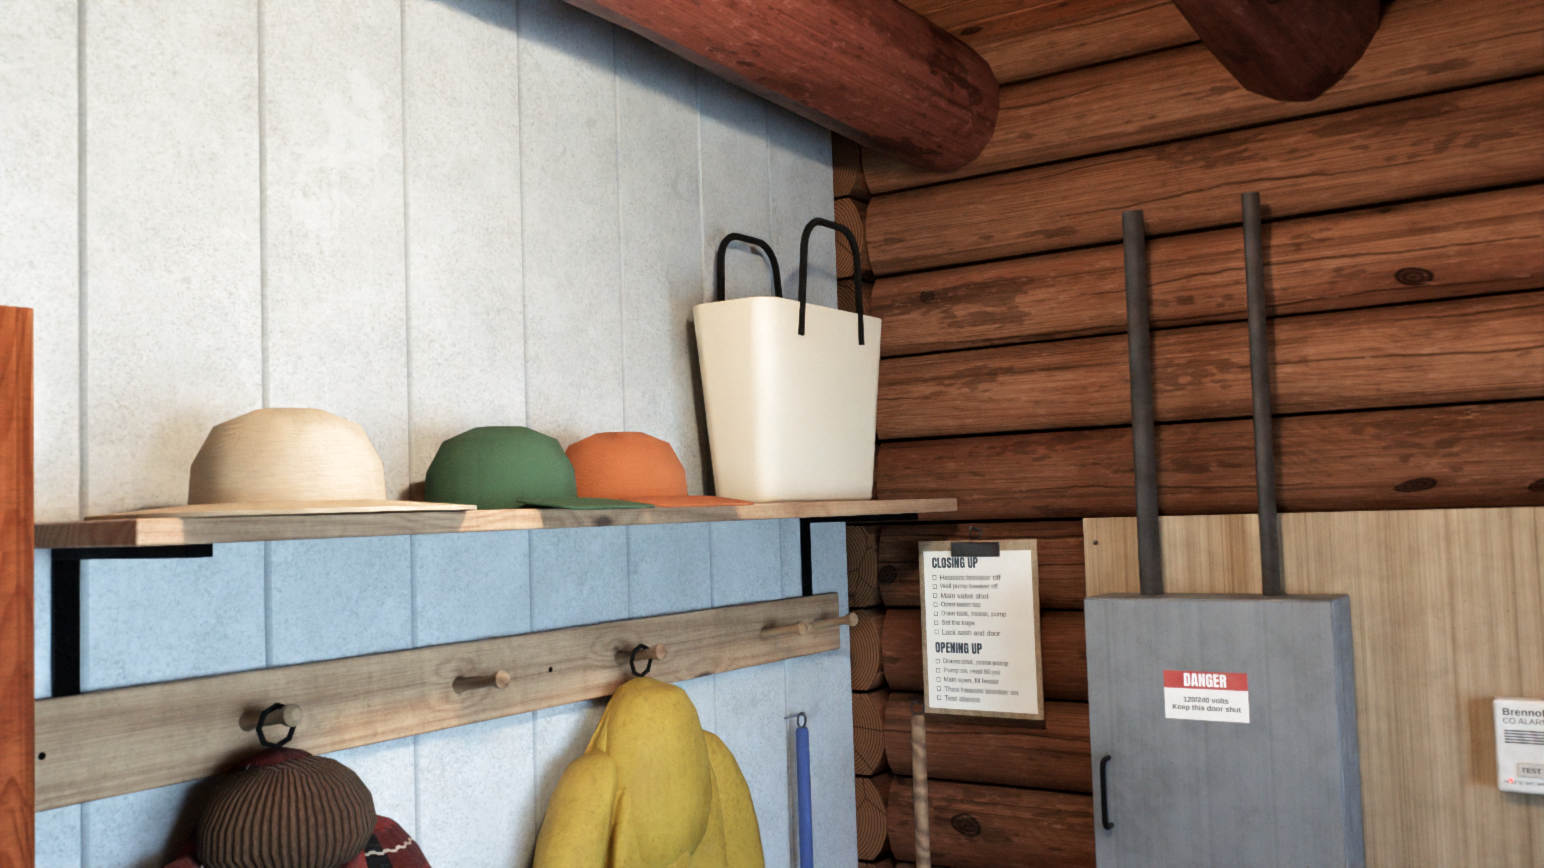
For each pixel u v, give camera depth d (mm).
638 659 1833
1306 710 1842
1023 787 2274
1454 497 1892
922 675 2350
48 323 1243
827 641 2316
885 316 2411
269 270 1446
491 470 1440
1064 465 2209
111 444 1287
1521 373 1838
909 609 2390
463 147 1695
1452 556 1855
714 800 1882
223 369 1392
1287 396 2013
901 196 2412
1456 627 1850
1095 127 2193
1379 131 1953
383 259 1577
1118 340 2173
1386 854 1892
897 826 2359
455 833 1617
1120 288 2162
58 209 1257
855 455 2117
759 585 2188
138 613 1299
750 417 1929
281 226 1462
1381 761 1899
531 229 1789
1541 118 1833
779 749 2209
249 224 1428
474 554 1670
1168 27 2133
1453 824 1845
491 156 1735
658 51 2046
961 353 2336
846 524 2617
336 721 1460
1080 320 2210
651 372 1985
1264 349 1959
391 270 1586
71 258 1265
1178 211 2120
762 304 1916
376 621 1537
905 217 2386
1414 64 1926
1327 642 1829
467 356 1679
